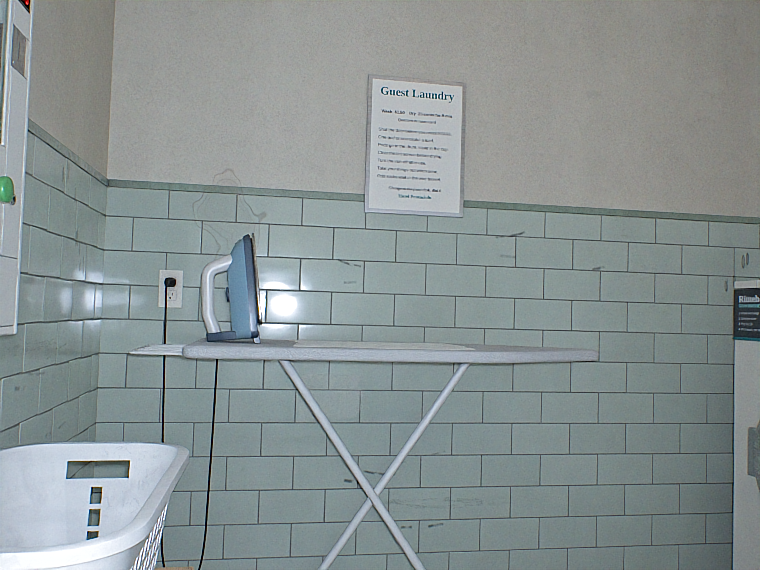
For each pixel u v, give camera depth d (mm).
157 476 1179
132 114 1947
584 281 2162
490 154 2128
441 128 2091
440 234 2086
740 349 1848
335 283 2025
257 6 2020
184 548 1923
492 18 2146
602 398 2157
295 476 1983
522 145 2148
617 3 2223
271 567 1962
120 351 1913
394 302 2055
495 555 2078
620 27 2221
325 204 2028
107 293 1913
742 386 1835
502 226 2121
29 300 1347
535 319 2128
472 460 2076
